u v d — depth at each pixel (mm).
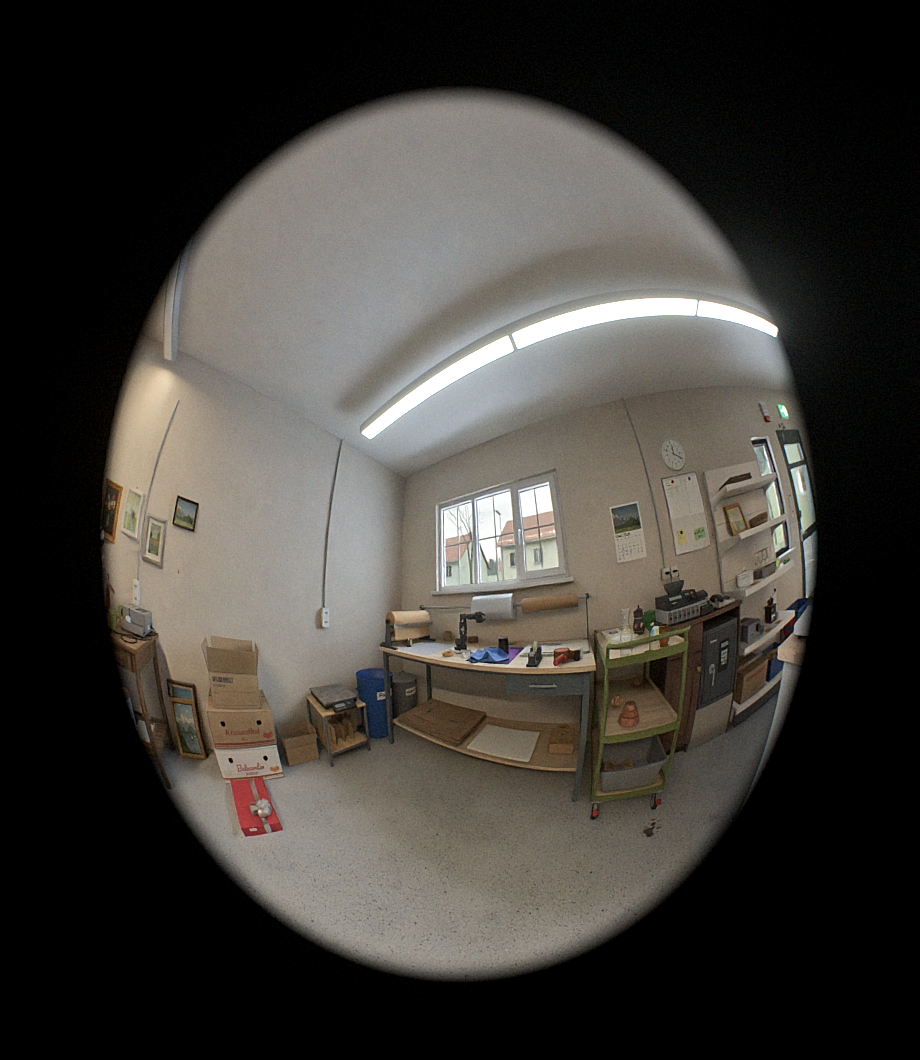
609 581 1530
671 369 1073
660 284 519
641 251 411
